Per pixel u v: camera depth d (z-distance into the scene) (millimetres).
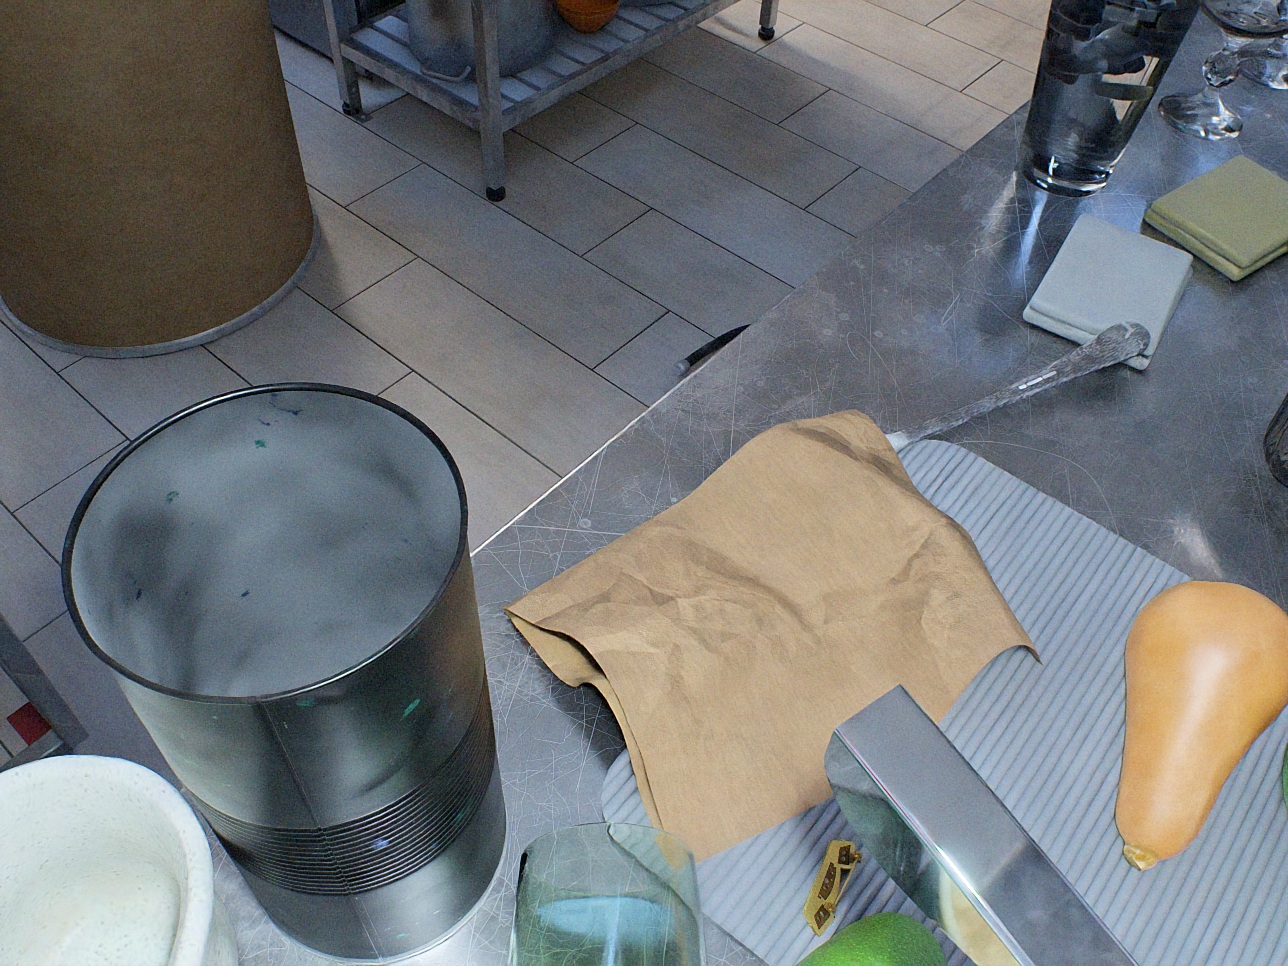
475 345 1877
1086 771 462
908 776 224
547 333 1903
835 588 513
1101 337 615
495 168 2070
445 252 2029
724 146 2281
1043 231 703
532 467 1712
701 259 2046
